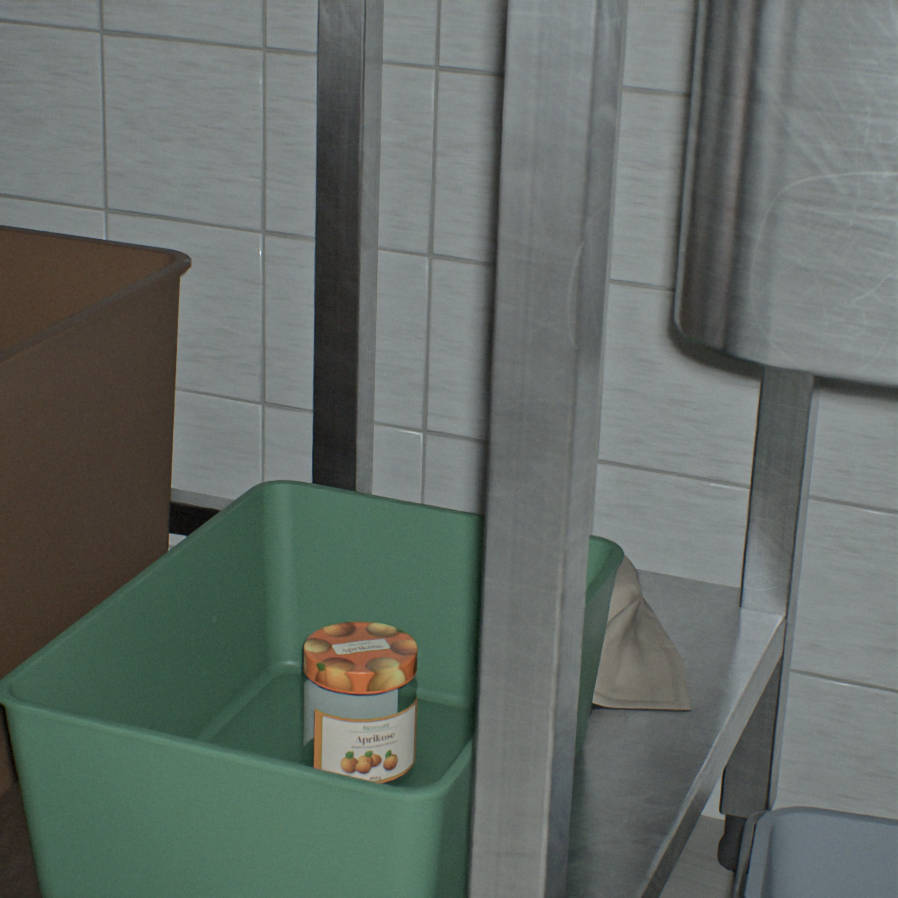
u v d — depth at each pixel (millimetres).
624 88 1534
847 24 852
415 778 1285
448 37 1569
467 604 1362
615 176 1559
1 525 1270
